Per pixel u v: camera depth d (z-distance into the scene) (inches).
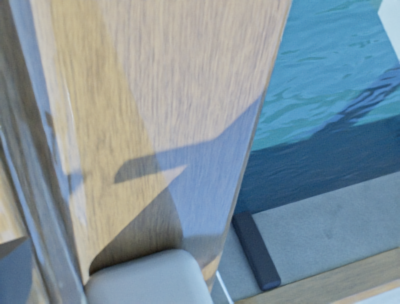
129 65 16.69
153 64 17.02
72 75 16.19
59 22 14.53
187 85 18.37
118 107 18.04
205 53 17.44
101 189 21.52
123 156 20.29
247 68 18.77
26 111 16.71
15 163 18.46
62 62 15.66
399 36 128.59
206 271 32.26
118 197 22.42
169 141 20.56
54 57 15.41
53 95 16.57
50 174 19.61
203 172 23.21
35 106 16.67
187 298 25.77
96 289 25.72
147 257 27.10
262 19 17.12
